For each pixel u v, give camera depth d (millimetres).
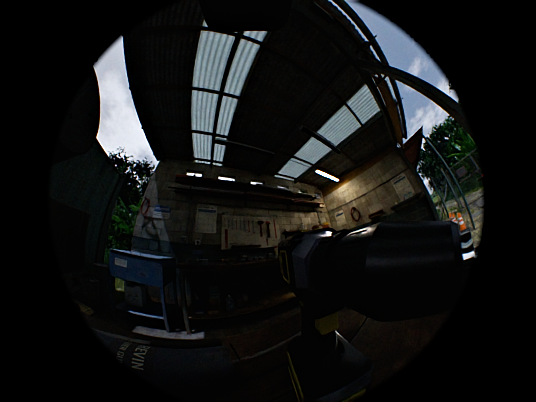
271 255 1912
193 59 548
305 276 69
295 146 2217
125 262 578
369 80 584
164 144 1641
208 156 2254
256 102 1260
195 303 994
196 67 654
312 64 731
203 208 1944
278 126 1743
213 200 2108
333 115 1443
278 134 1906
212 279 1472
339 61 607
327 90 957
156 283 693
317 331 61
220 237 1864
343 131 1721
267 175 3085
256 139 1986
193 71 694
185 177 1807
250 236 2084
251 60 722
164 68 492
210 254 1656
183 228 1624
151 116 1010
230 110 1363
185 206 1799
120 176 1152
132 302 471
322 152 2356
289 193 2845
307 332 66
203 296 1266
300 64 735
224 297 1398
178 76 677
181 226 1620
